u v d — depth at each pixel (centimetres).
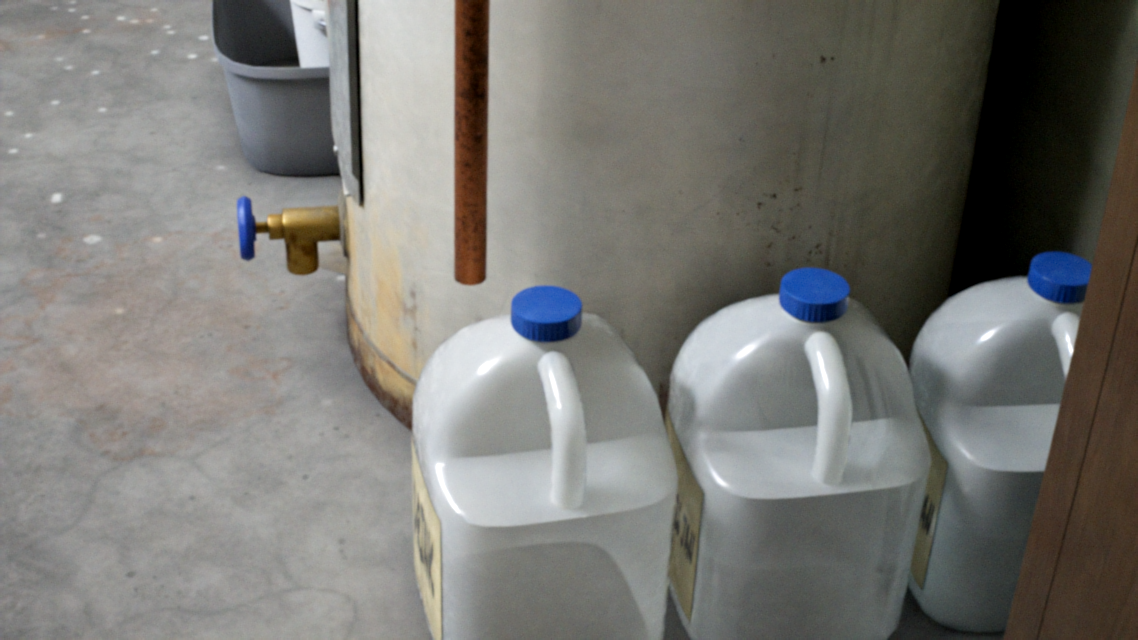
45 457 127.9
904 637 114.5
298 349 141.8
